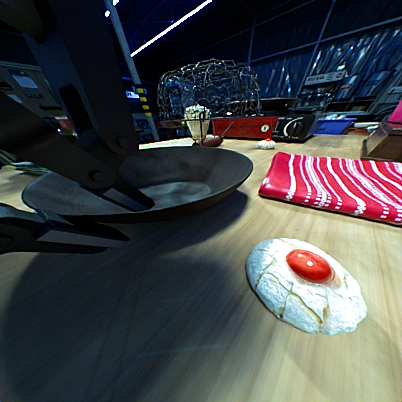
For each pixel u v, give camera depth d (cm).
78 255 8.5
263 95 280.6
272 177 13.3
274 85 260.3
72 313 5.9
